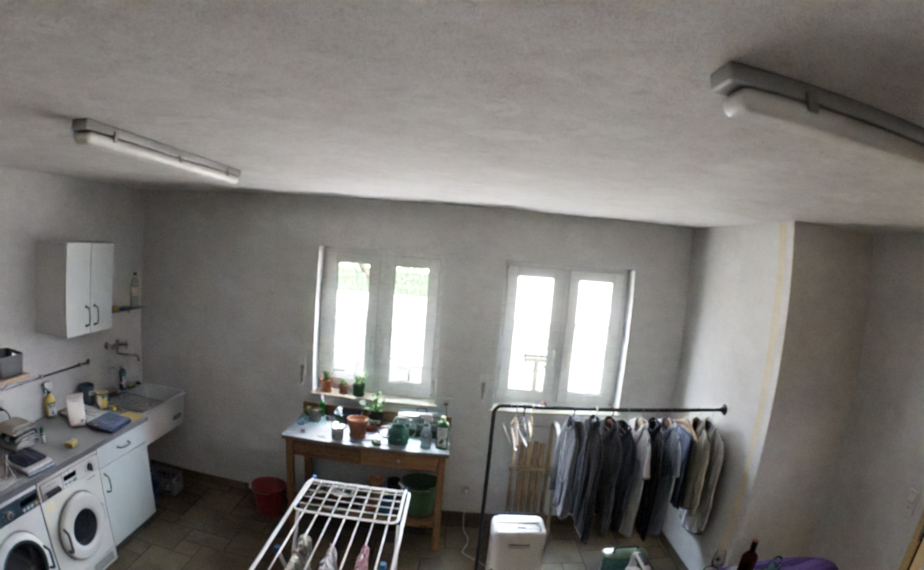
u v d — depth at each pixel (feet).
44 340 8.388
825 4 1.334
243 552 9.686
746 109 2.139
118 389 11.281
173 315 12.554
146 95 3.308
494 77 2.920
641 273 12.419
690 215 9.363
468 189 8.911
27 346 7.798
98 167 7.460
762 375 8.424
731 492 8.713
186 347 12.590
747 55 1.993
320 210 12.404
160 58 2.539
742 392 9.086
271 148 5.772
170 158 5.574
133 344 12.180
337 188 10.214
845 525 7.113
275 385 12.610
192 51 2.481
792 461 7.960
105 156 6.254
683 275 12.413
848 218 6.355
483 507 9.793
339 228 12.421
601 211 10.646
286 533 10.914
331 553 6.044
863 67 1.703
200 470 12.753
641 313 12.463
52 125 4.004
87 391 9.484
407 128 4.482
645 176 5.760
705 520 8.858
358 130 4.661
